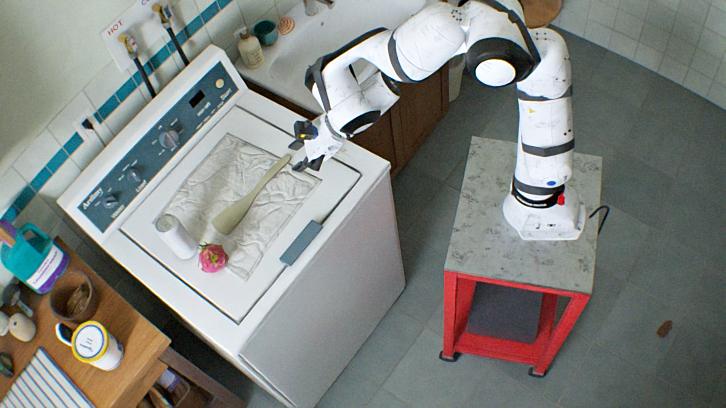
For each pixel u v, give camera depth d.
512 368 2.252
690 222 2.468
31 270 1.535
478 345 2.097
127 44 1.584
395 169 2.600
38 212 1.632
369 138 2.262
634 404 2.105
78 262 1.680
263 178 1.682
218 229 1.618
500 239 1.553
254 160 1.737
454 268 1.526
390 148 2.468
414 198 2.692
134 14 1.592
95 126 1.684
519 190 1.427
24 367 1.514
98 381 1.479
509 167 1.662
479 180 1.651
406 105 2.374
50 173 1.611
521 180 1.412
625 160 2.672
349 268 1.828
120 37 1.576
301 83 2.169
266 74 2.030
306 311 1.712
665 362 2.169
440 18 1.029
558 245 1.524
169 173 1.766
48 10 1.341
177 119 1.734
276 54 2.076
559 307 2.355
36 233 1.549
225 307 1.509
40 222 1.655
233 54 2.060
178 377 2.021
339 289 1.843
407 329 2.386
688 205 2.512
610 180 2.627
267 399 2.293
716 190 2.531
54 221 1.706
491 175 1.655
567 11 3.015
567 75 1.090
